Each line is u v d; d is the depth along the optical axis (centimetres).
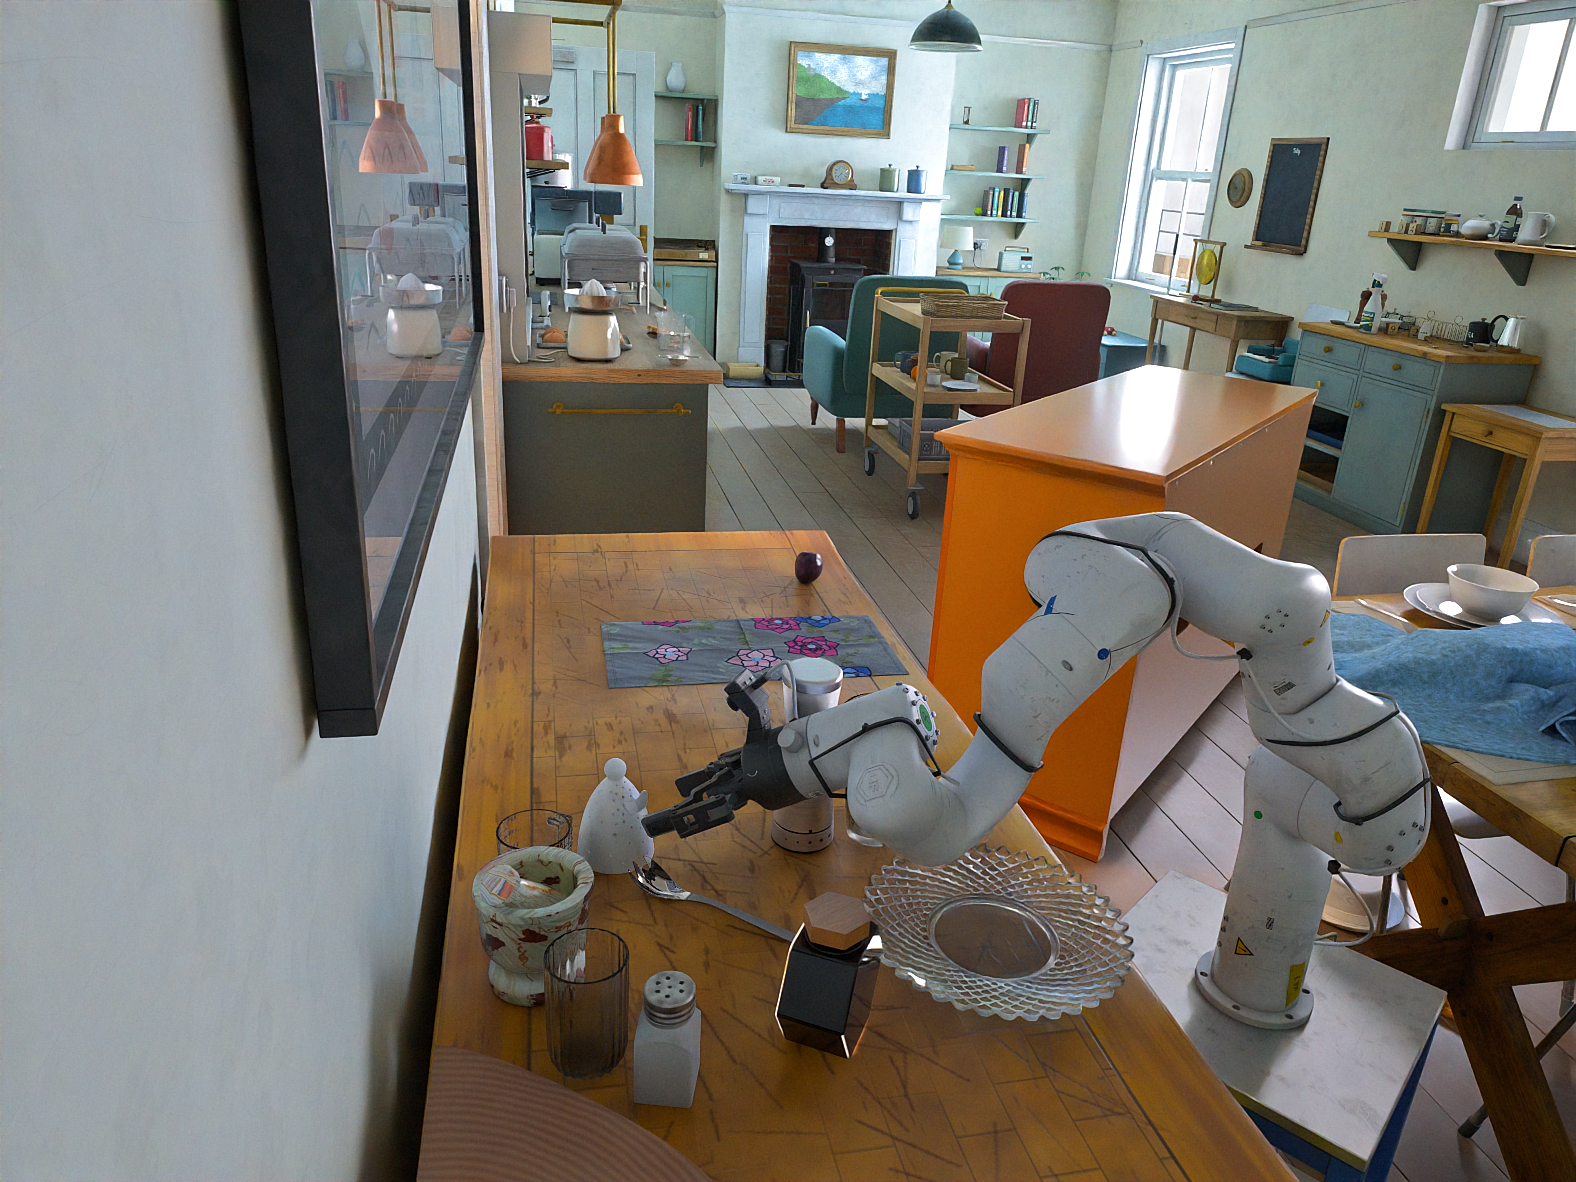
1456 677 166.4
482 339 175.8
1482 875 257.6
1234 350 625.5
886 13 740.3
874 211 781.9
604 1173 72.7
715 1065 89.5
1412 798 104.2
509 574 188.6
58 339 30.4
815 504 509.7
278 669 53.8
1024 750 97.5
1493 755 151.6
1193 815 275.5
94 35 33.4
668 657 160.9
